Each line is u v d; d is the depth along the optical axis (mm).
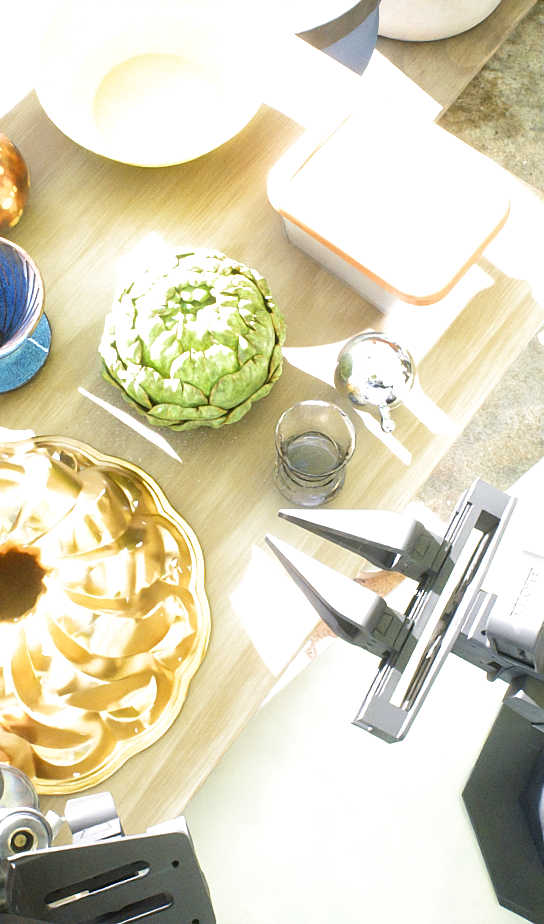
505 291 949
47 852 433
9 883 411
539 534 1007
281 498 889
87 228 956
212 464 896
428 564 666
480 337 935
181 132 983
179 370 822
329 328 934
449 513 1704
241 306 831
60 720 764
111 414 906
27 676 749
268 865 916
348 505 888
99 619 755
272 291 943
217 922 902
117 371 850
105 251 950
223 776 936
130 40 997
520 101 1930
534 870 911
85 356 921
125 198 966
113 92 994
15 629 757
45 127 986
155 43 1003
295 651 853
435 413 914
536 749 941
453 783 939
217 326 825
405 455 902
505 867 912
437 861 920
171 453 898
